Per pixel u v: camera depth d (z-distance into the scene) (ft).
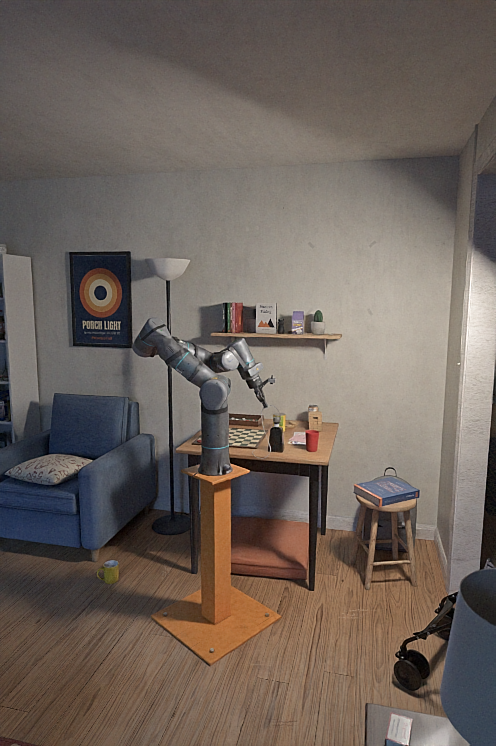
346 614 7.865
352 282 10.015
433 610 7.978
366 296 9.989
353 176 9.733
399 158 9.489
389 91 6.431
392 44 5.245
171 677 6.539
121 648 7.074
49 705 6.079
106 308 11.327
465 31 4.982
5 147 8.931
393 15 4.708
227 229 10.467
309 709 6.042
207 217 10.532
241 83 6.217
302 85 6.265
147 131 8.030
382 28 4.936
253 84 6.244
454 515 8.163
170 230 10.764
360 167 9.680
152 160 9.723
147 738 5.631
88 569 9.124
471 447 7.935
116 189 10.925
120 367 11.503
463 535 8.155
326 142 8.543
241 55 5.500
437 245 9.548
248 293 10.550
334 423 10.331
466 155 8.513
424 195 9.480
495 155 6.405
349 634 7.396
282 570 8.780
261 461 8.382
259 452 8.357
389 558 9.571
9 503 9.392
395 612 7.922
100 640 7.237
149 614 7.837
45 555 9.611
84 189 11.103
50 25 4.915
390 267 9.805
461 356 7.934
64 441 10.828
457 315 8.776
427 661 6.430
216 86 6.309
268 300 10.469
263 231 10.295
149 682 6.452
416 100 6.718
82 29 4.985
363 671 6.663
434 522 10.292
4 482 9.556
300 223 10.096
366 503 8.520
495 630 2.480
